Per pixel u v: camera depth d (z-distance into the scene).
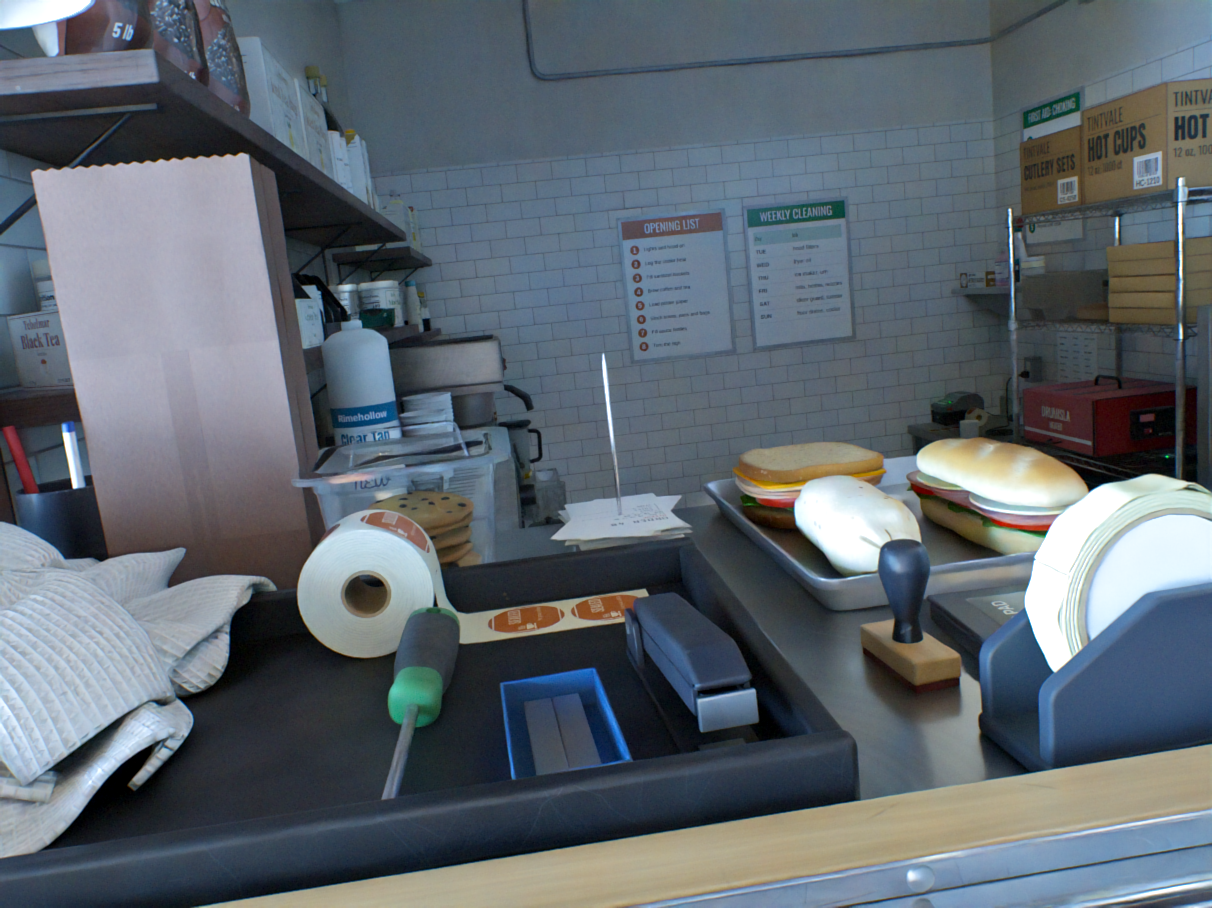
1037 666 0.416
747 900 0.303
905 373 4.552
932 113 4.372
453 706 0.494
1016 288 3.931
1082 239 3.826
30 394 0.917
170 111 0.986
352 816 0.340
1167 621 0.370
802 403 4.517
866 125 4.346
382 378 1.366
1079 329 3.939
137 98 0.919
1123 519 0.377
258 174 0.746
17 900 0.329
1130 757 0.355
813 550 0.722
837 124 4.331
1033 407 3.535
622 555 0.653
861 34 4.280
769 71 4.259
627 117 4.221
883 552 0.485
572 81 4.171
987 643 0.416
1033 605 0.396
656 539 0.727
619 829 0.350
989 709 0.417
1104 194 3.029
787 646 0.545
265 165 1.375
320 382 2.740
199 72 1.129
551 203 4.241
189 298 0.718
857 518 0.616
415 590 0.573
